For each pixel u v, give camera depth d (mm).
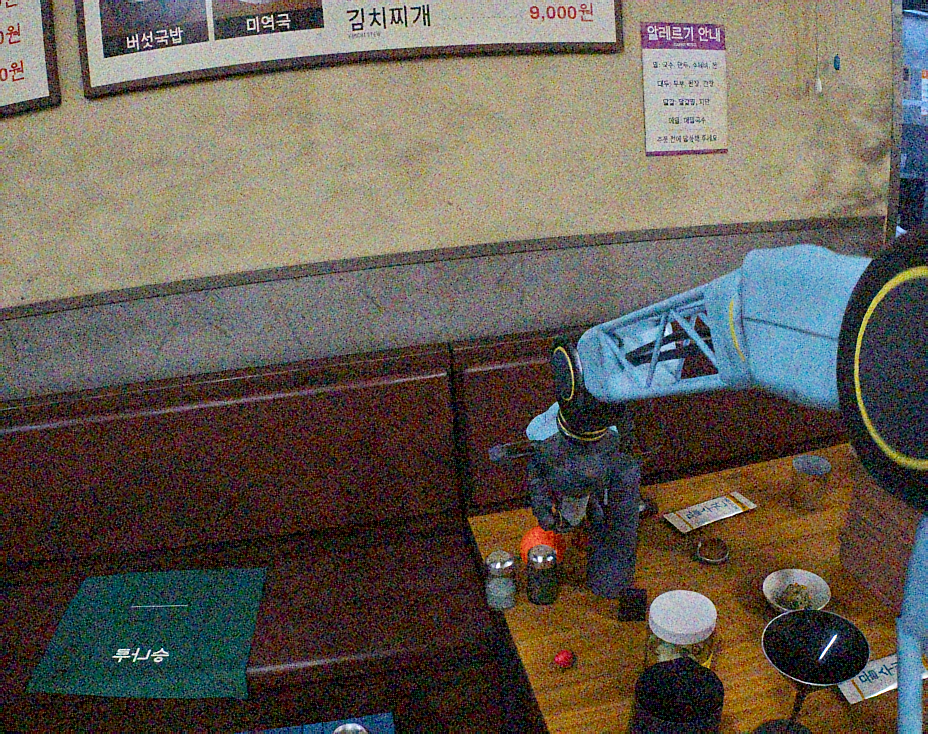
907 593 245
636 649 870
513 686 1275
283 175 1342
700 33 1406
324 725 1057
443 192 1421
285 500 1477
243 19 1201
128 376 1404
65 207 1263
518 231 1482
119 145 1249
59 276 1305
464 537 1613
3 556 1379
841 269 305
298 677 1235
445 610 1363
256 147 1312
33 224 1257
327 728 1051
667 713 717
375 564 1520
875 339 259
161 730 1258
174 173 1293
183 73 1212
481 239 1471
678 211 1541
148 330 1382
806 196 1597
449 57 1329
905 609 245
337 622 1340
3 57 1113
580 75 1393
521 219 1474
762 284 366
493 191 1441
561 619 941
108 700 1174
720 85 1456
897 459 247
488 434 1523
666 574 1013
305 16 1225
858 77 1518
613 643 886
